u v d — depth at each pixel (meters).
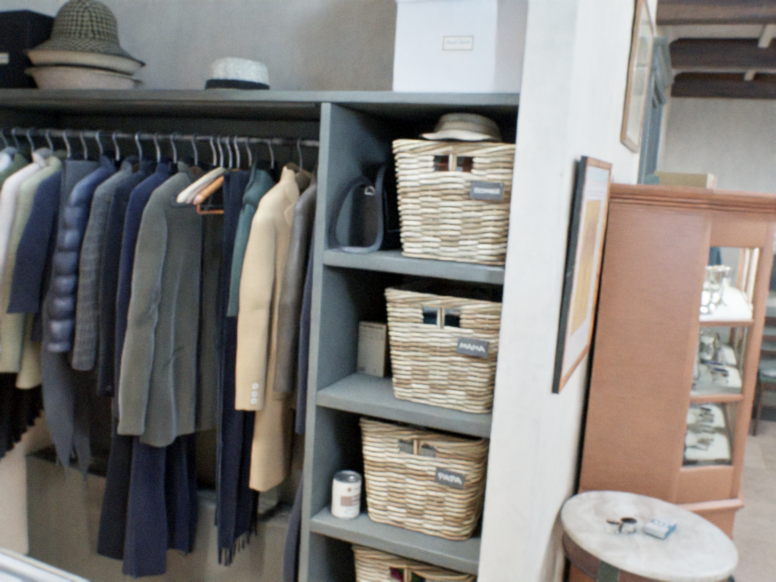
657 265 2.187
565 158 1.541
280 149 2.558
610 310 2.255
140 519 2.407
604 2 1.822
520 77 1.682
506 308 1.622
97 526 2.884
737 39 4.432
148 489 2.404
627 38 2.406
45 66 2.373
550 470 1.859
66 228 2.302
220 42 2.627
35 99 2.240
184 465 2.529
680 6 3.368
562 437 2.001
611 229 2.228
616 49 2.157
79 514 2.915
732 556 1.847
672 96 5.855
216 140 2.317
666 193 2.118
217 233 2.448
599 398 2.297
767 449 5.332
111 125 2.834
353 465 2.226
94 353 2.333
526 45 1.543
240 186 2.237
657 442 2.243
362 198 1.952
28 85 2.472
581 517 2.027
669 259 2.172
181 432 2.419
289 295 2.031
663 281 2.185
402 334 1.871
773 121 5.811
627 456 2.283
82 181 2.354
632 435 2.270
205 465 2.841
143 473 2.390
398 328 1.873
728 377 2.384
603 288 2.256
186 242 2.317
